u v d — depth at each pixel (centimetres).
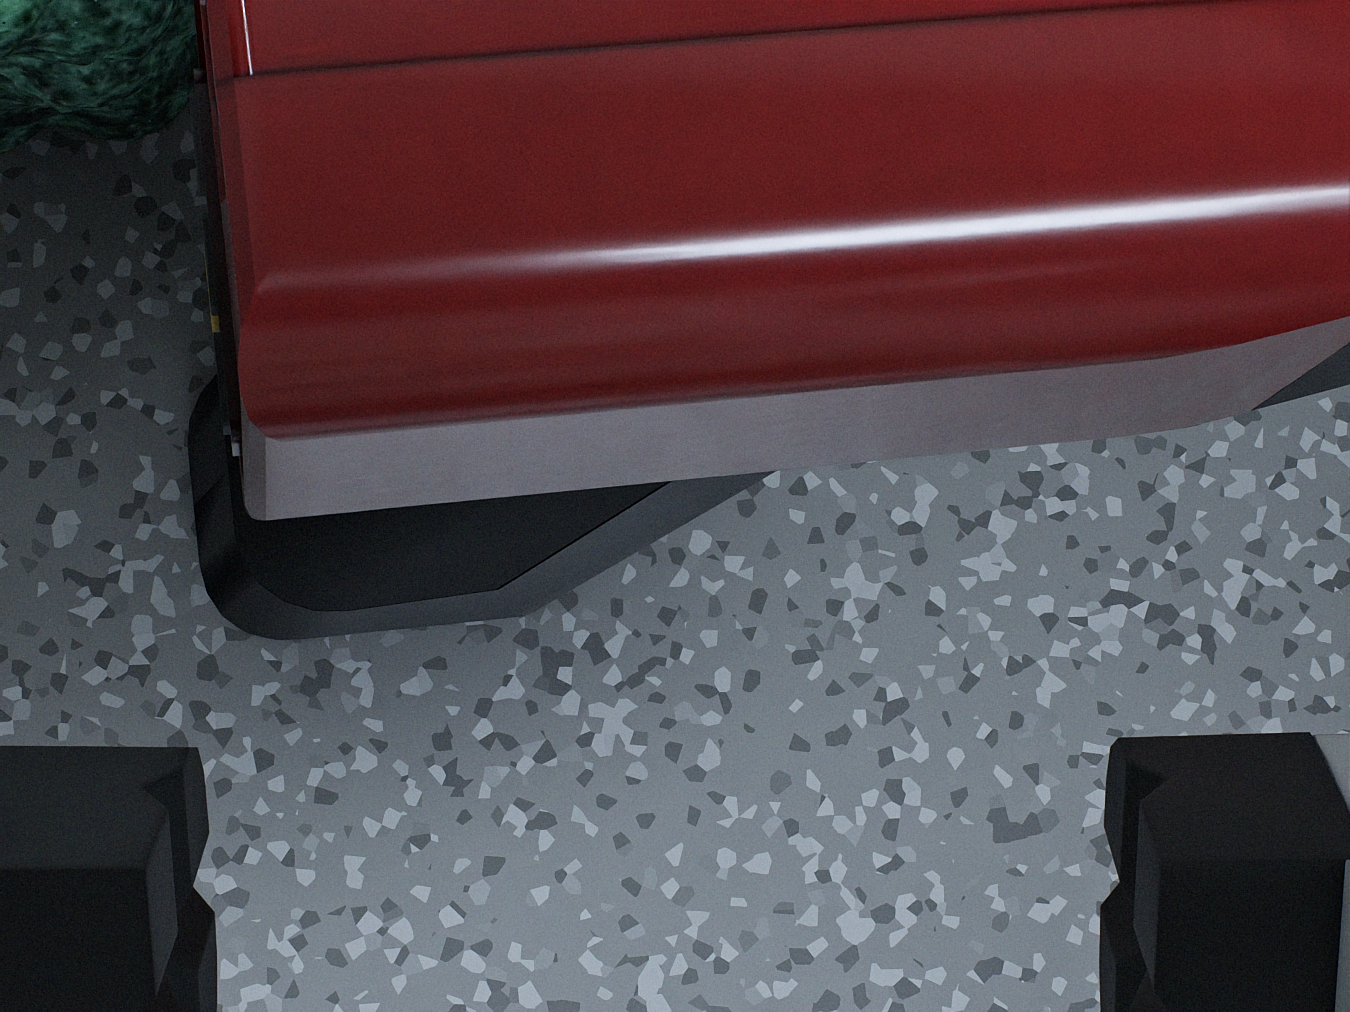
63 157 38.5
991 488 39.2
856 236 22.4
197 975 15.3
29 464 37.8
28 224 38.3
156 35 33.5
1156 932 14.0
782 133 22.4
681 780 38.1
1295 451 39.8
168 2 33.2
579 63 22.3
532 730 37.9
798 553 38.7
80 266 38.3
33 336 38.1
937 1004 37.9
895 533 38.9
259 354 22.0
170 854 14.6
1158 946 14.0
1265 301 23.2
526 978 37.4
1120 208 22.7
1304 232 22.9
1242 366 24.6
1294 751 15.0
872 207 22.4
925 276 22.6
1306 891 13.9
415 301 22.0
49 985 14.1
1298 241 23.0
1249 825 14.2
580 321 22.3
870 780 38.3
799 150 22.4
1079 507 39.3
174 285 38.4
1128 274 22.9
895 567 38.9
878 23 22.7
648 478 25.8
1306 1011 14.1
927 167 22.5
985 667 38.8
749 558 38.7
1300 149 22.9
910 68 22.6
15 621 37.4
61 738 37.3
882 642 38.7
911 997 37.9
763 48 22.5
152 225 38.5
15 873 13.9
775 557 38.7
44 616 37.5
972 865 38.3
